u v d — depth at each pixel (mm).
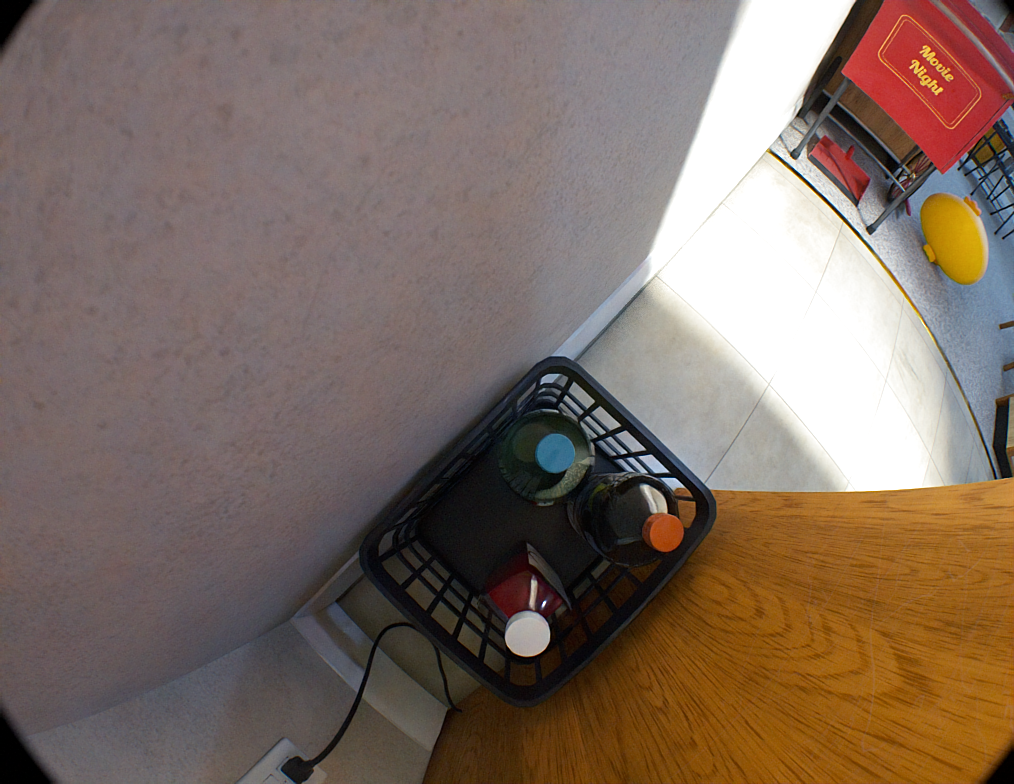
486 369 310
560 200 179
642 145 199
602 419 625
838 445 606
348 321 120
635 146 193
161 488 82
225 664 253
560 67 96
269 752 189
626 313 675
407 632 529
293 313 95
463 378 277
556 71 97
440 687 501
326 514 243
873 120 736
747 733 126
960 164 1160
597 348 657
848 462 596
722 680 186
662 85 151
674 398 634
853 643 117
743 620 224
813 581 189
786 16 168
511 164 124
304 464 164
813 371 648
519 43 77
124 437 60
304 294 94
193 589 134
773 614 200
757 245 726
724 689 176
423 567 467
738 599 251
